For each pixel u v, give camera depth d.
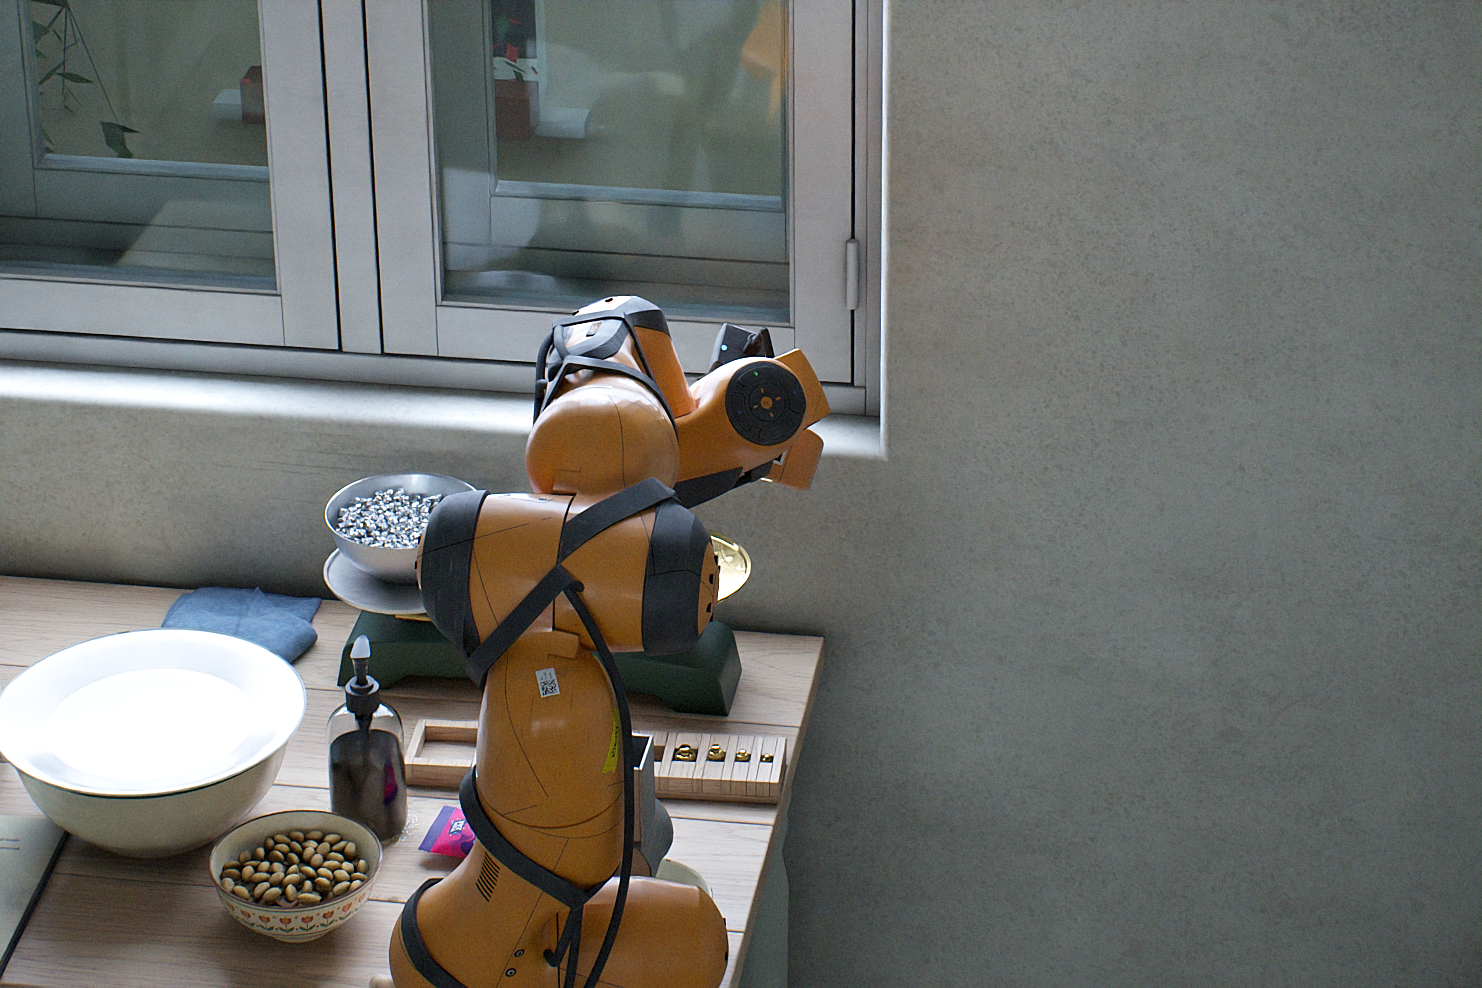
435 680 3.762
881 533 3.784
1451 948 3.883
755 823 3.537
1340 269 3.586
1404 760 3.799
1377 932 3.889
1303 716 3.796
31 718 3.498
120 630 3.853
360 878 3.374
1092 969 3.964
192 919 3.412
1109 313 3.643
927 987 4.006
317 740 3.669
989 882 3.938
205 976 3.337
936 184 3.615
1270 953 3.920
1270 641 3.766
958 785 3.895
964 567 3.786
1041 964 3.971
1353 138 3.528
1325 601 3.738
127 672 3.576
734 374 3.182
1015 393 3.695
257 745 3.449
